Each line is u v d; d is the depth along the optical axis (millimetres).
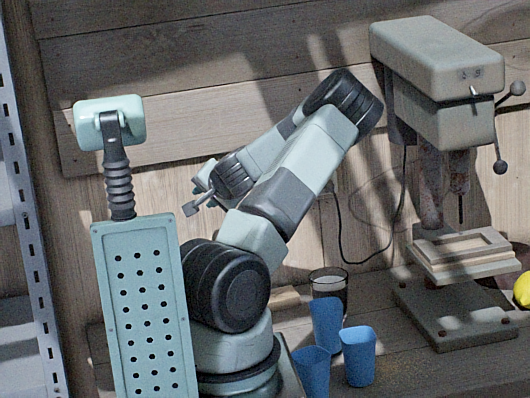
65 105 2313
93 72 2304
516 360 2206
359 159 2524
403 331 2351
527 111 2579
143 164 2393
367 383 2159
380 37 2309
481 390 2131
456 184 2195
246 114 2407
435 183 2355
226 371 1641
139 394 1592
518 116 2578
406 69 2183
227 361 1635
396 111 2337
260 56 2372
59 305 2478
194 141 2401
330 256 2589
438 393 2123
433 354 2254
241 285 1620
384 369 2219
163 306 1550
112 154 1467
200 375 1651
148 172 2422
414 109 2225
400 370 2210
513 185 2635
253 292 1640
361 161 2527
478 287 2435
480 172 2604
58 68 2285
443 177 2587
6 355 2195
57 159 2367
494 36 2476
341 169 2507
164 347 1572
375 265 2623
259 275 1643
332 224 2563
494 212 2648
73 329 2504
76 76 2298
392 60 2257
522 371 2167
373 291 2528
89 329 2482
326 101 1786
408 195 2582
